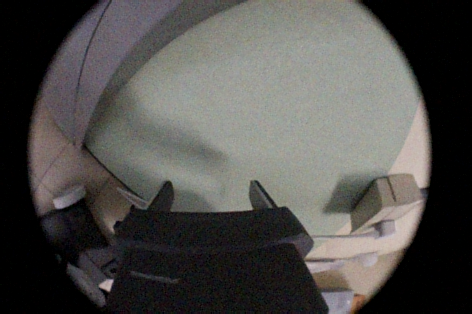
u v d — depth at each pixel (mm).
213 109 124
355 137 93
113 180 664
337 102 80
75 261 246
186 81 108
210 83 104
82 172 486
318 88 80
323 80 74
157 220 58
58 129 351
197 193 303
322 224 254
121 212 678
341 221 221
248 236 54
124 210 701
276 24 58
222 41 76
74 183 434
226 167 188
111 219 605
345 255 692
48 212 237
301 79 80
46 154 287
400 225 171
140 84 121
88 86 80
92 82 75
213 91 110
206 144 164
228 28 68
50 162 308
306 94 87
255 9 54
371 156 97
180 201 419
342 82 68
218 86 105
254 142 139
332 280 994
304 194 182
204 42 79
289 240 52
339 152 111
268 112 109
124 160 329
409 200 63
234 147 154
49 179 295
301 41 61
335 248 470
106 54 53
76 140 285
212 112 127
